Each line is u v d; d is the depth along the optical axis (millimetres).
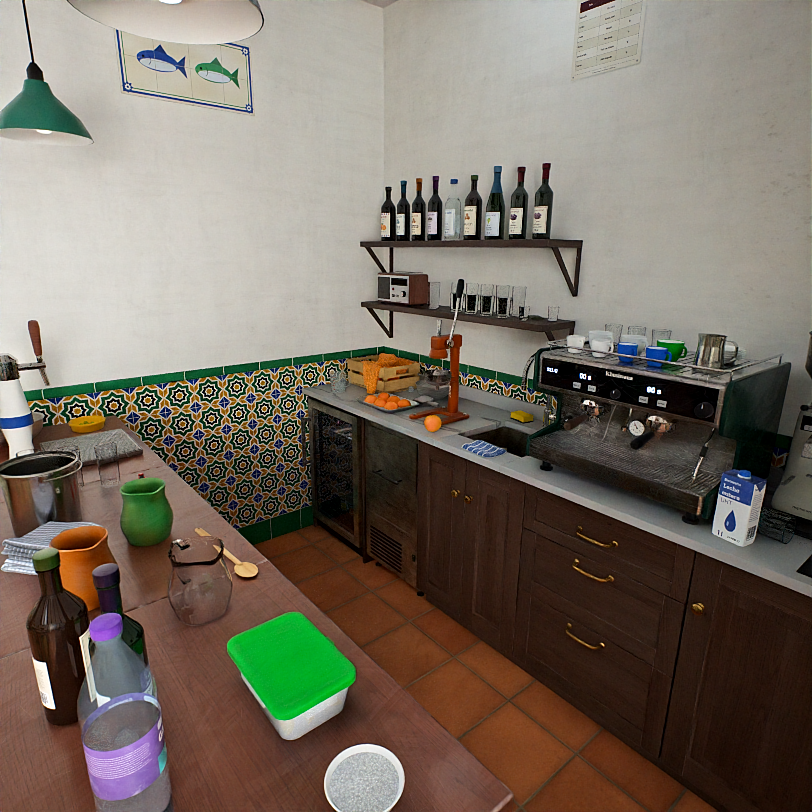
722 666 1531
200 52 2450
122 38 2255
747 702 1495
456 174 2776
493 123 2546
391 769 764
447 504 2346
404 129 3014
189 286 2649
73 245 2310
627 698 1804
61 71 2158
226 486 2996
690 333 2022
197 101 2486
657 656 1683
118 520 1551
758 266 1817
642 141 2039
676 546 1575
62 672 853
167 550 1399
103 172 2322
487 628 2275
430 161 2902
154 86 2365
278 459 3170
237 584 1259
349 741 859
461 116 2687
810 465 1580
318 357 3182
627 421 1777
